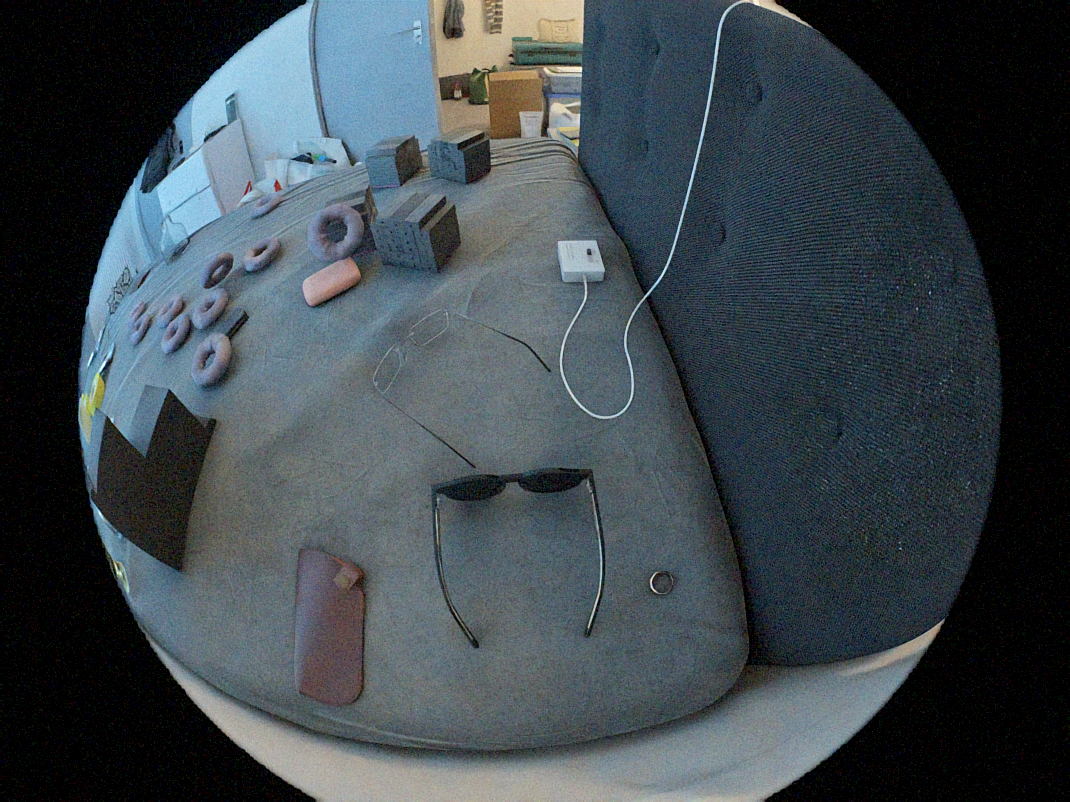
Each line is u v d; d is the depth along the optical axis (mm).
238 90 1048
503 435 425
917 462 149
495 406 444
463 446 417
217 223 765
